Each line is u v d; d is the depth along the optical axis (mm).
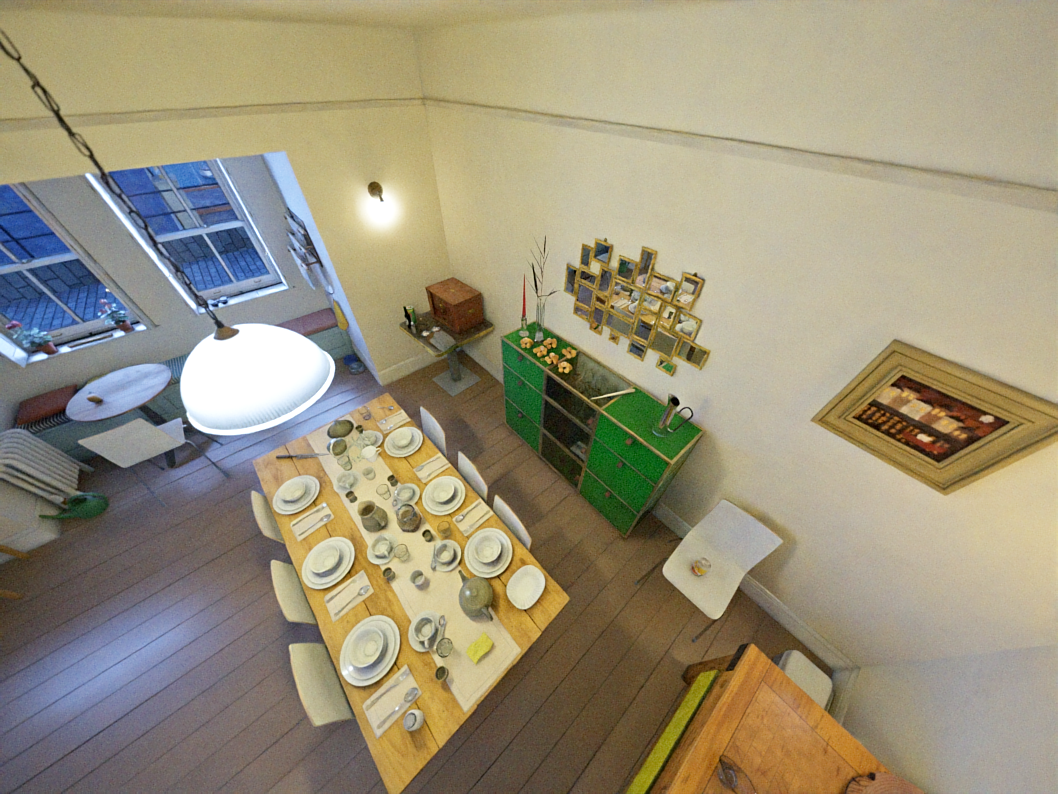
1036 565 1112
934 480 1200
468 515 1877
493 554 1712
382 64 2214
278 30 1844
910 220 981
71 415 2387
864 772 1174
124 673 1932
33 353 2756
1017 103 768
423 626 1492
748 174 1226
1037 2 695
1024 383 956
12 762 1666
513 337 2503
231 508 2667
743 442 1771
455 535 1801
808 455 1539
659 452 1780
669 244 1577
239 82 1860
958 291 973
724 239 1389
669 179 1442
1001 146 811
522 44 1665
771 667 1385
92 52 1519
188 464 2949
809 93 1016
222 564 2370
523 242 2374
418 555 1724
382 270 2994
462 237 2972
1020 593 1178
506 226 2434
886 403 1221
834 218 1105
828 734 1243
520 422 2981
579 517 2662
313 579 1612
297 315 3846
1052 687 1084
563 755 1736
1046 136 760
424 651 1425
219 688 1897
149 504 2677
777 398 1528
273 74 1926
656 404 2032
